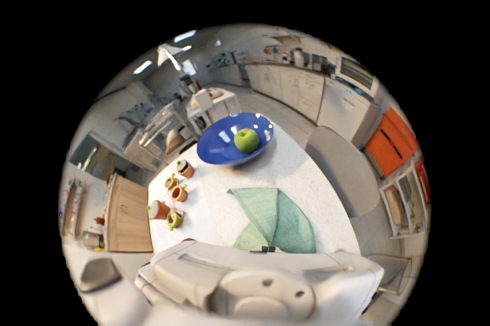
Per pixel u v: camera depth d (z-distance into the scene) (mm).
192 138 789
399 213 340
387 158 402
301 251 182
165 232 348
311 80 482
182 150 1112
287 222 255
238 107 699
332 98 480
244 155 330
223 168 343
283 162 299
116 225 728
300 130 1151
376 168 716
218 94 584
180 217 328
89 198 415
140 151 1147
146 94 1381
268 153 317
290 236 220
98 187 614
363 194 236
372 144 552
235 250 105
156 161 1566
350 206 314
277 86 1019
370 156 740
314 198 256
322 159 371
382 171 616
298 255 92
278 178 292
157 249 344
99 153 1140
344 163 278
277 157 307
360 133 550
